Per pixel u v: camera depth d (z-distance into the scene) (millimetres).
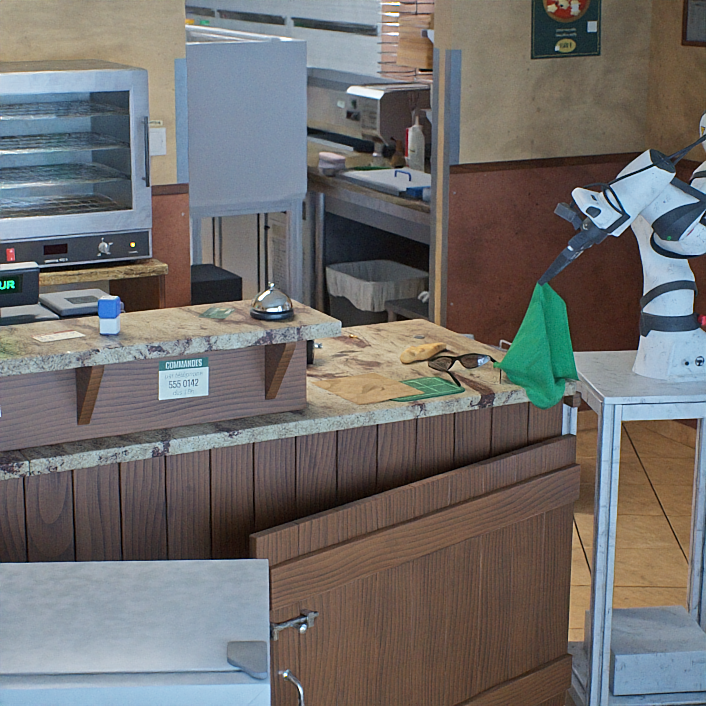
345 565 3005
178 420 3089
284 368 3107
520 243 5891
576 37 5802
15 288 3088
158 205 5202
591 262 6060
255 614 2399
